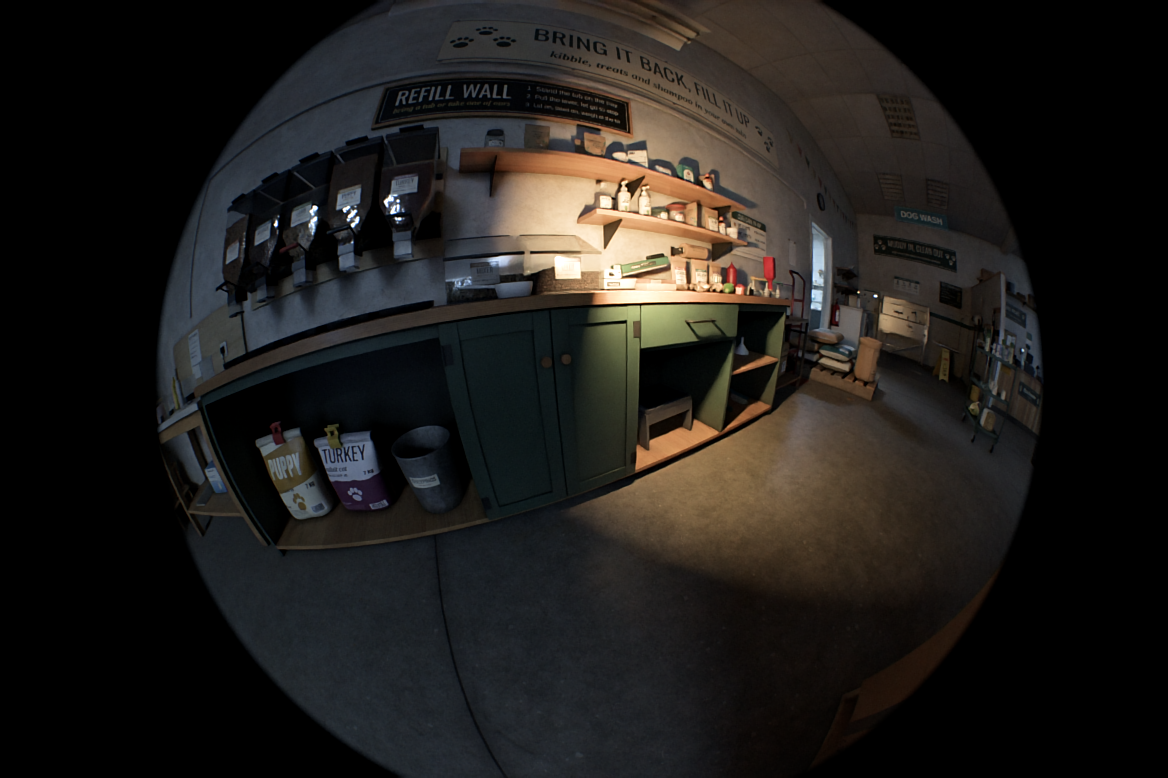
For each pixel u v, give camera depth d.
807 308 2.960
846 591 0.467
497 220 1.123
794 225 2.355
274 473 0.531
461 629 0.517
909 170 1.269
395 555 0.725
